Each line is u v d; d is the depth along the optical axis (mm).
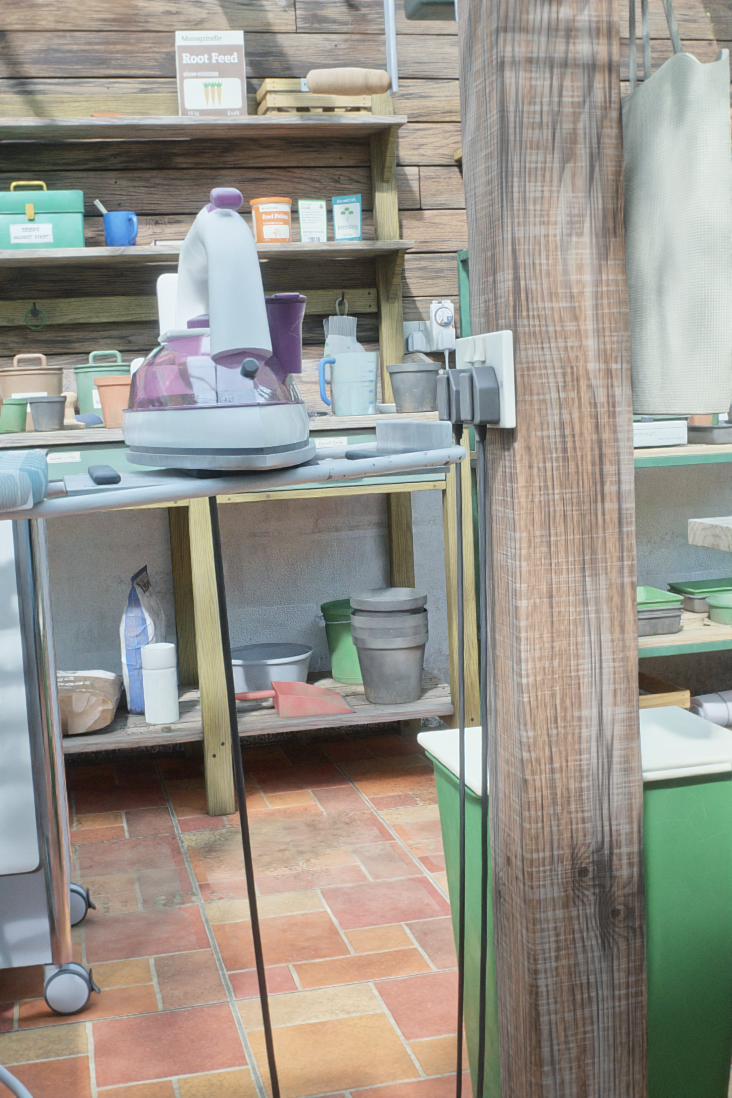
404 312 3758
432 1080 1876
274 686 3323
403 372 3178
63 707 3112
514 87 1199
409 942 2362
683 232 1180
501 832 1348
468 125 1286
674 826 1557
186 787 3397
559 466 1244
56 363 3559
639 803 1297
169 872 2778
